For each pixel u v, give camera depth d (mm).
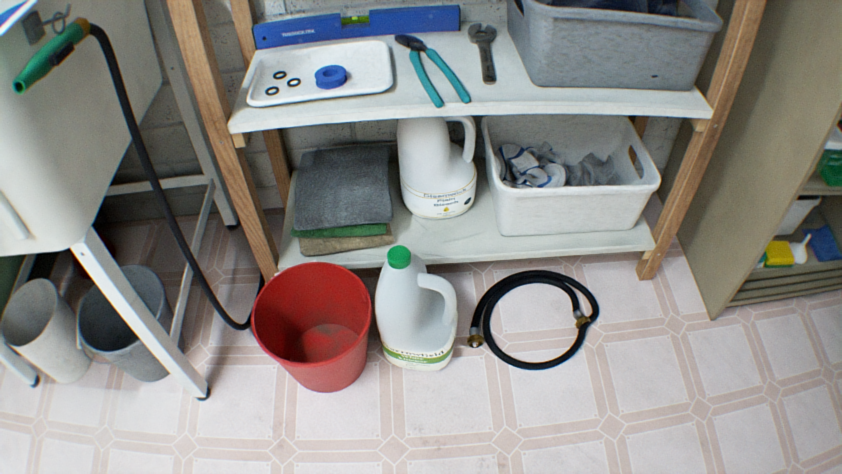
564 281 1191
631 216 1064
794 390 967
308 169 1112
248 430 980
